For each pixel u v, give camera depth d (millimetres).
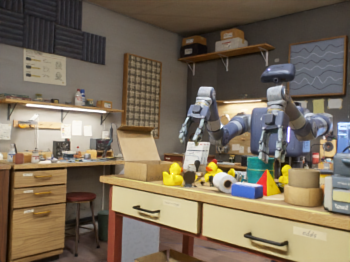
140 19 4101
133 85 3974
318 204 944
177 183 1252
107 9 3763
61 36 3331
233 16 3902
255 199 1016
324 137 3270
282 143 1158
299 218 877
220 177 1117
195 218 1127
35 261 2644
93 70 3644
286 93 1249
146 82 4122
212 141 1716
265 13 3778
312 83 3515
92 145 3402
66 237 3379
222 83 4360
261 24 4010
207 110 1422
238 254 3041
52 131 3309
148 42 4226
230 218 1034
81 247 3096
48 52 3253
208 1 3495
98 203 3707
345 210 831
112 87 3829
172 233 3635
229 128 1798
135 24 4068
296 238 893
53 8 3257
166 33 4459
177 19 4061
